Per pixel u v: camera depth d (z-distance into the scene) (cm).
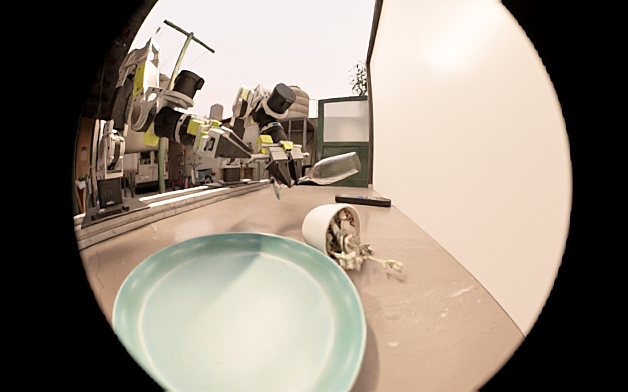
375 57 63.3
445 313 7.6
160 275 8.3
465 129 14.4
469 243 13.0
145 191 341.1
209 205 42.0
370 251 20.8
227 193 54.5
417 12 14.6
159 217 23.1
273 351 6.0
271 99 30.0
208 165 465.8
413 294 11.6
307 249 17.9
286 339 7.3
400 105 40.9
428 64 20.1
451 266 14.1
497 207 8.8
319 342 7.3
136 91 9.1
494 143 9.0
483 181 11.5
